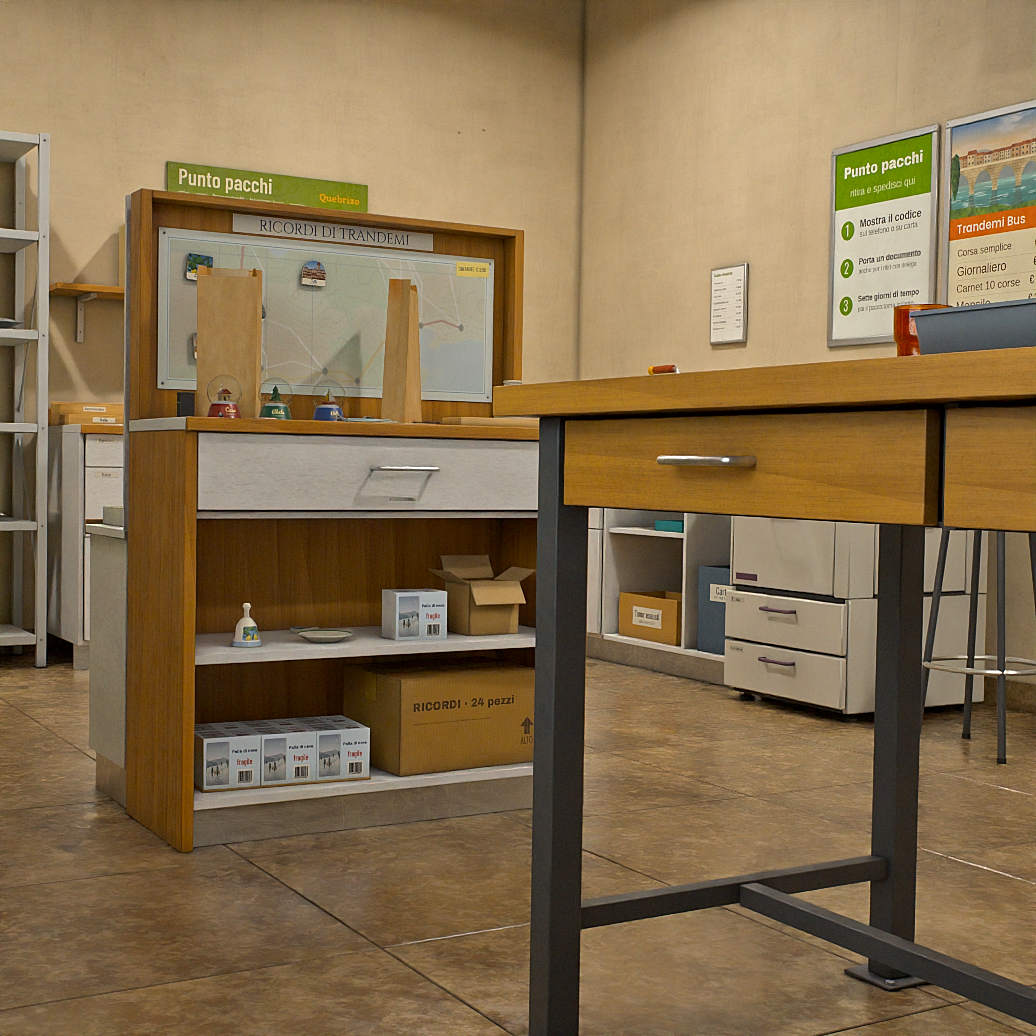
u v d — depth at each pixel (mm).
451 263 3653
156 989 2218
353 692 3440
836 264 5720
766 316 6082
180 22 6230
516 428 3330
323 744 3192
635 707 4912
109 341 6130
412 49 6772
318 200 6554
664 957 2403
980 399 1330
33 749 4027
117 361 6150
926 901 2743
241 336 3187
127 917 2565
